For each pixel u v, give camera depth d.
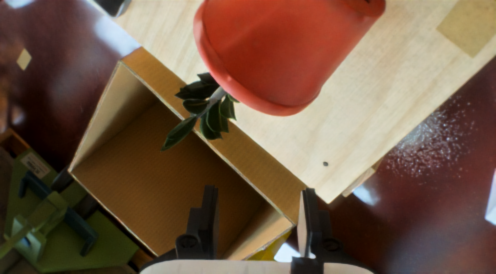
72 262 2.006
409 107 0.535
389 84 0.531
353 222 1.515
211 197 0.256
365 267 0.226
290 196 0.756
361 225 1.506
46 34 1.711
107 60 1.632
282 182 0.761
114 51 1.590
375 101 0.552
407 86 0.522
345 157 0.619
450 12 0.451
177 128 0.558
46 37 1.720
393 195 1.380
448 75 0.491
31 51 1.813
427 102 0.521
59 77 1.818
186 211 1.072
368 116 0.568
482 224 1.284
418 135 1.231
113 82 0.759
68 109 1.907
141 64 0.728
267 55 0.419
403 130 0.556
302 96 0.464
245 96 0.447
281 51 0.414
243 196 1.173
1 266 1.931
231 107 0.557
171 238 1.022
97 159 1.019
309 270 0.193
